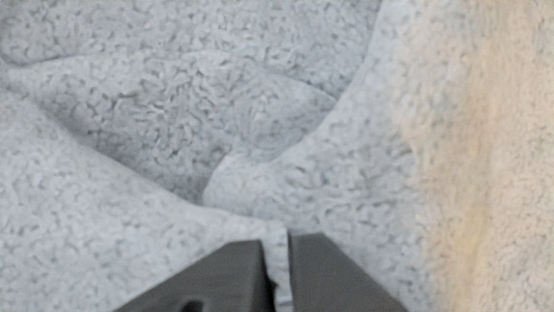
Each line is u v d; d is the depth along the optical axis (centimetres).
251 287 11.4
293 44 15.5
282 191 12.9
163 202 13.6
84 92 15.2
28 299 13.6
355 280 12.2
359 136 12.3
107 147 15.6
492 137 14.4
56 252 13.4
